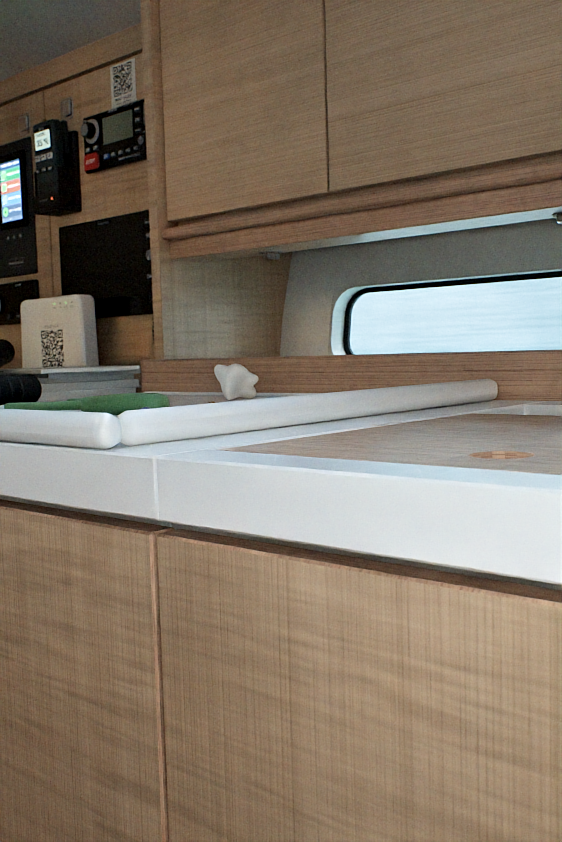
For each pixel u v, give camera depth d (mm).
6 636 508
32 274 1552
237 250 1061
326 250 1271
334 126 946
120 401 673
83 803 469
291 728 365
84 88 1417
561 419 537
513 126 812
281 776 371
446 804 317
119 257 1371
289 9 975
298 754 363
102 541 441
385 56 898
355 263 1231
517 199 819
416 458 372
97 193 1415
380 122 907
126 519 456
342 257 1248
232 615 383
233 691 386
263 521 364
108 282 1393
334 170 950
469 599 305
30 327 1439
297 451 411
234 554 379
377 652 332
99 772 457
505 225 1086
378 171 913
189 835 413
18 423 479
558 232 1037
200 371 968
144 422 452
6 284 1597
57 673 476
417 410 643
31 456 473
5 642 509
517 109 808
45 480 466
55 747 483
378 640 332
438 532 308
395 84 892
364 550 330
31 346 1442
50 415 463
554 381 700
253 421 511
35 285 1537
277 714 370
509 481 299
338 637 345
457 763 313
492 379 736
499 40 815
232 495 375
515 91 808
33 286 1541
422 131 876
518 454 385
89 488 441
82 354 1354
